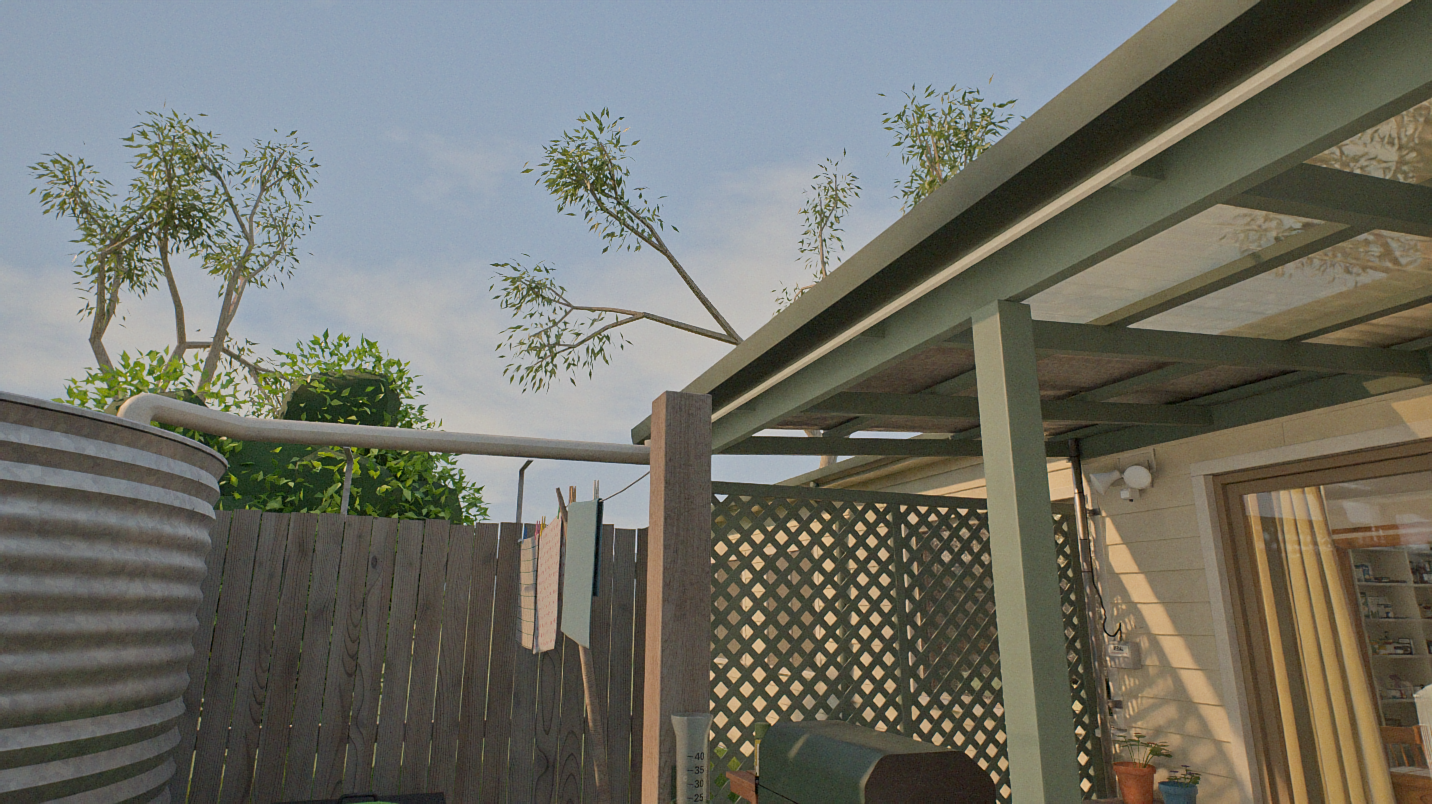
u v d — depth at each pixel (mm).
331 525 3229
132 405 2602
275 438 3032
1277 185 1474
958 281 1884
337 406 7176
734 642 8990
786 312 2257
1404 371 2901
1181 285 2226
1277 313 2584
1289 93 1180
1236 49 1076
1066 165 1356
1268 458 3524
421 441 3206
